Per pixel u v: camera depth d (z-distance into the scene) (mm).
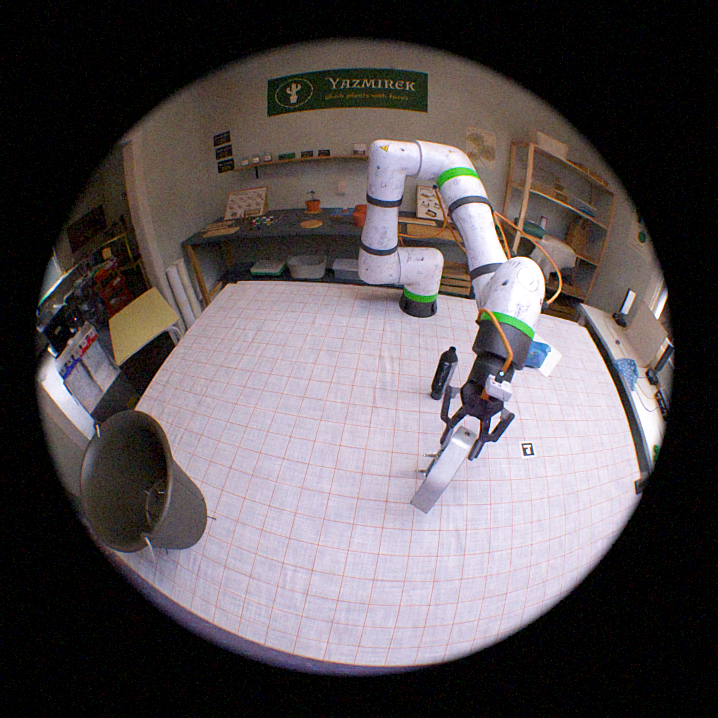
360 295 1107
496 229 1692
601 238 1457
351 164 1869
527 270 357
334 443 643
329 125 1598
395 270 856
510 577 350
